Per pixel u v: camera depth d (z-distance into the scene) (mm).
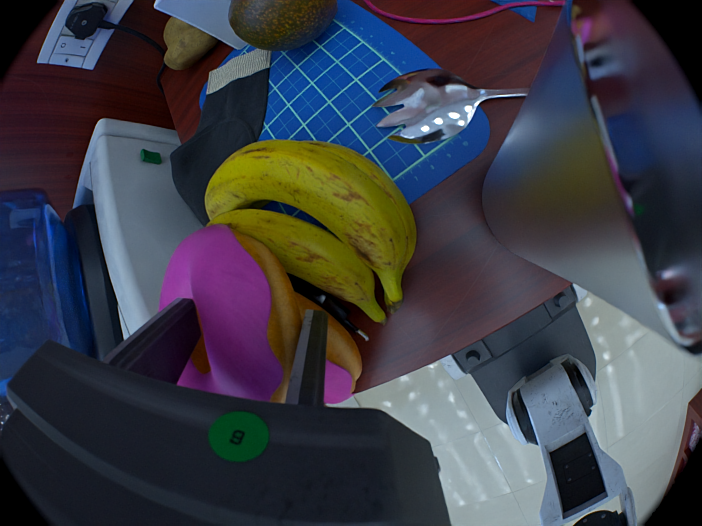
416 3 129
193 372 111
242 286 91
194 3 111
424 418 1128
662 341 577
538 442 326
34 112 124
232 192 141
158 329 77
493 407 831
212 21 139
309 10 109
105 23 100
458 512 1116
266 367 85
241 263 94
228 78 194
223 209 157
